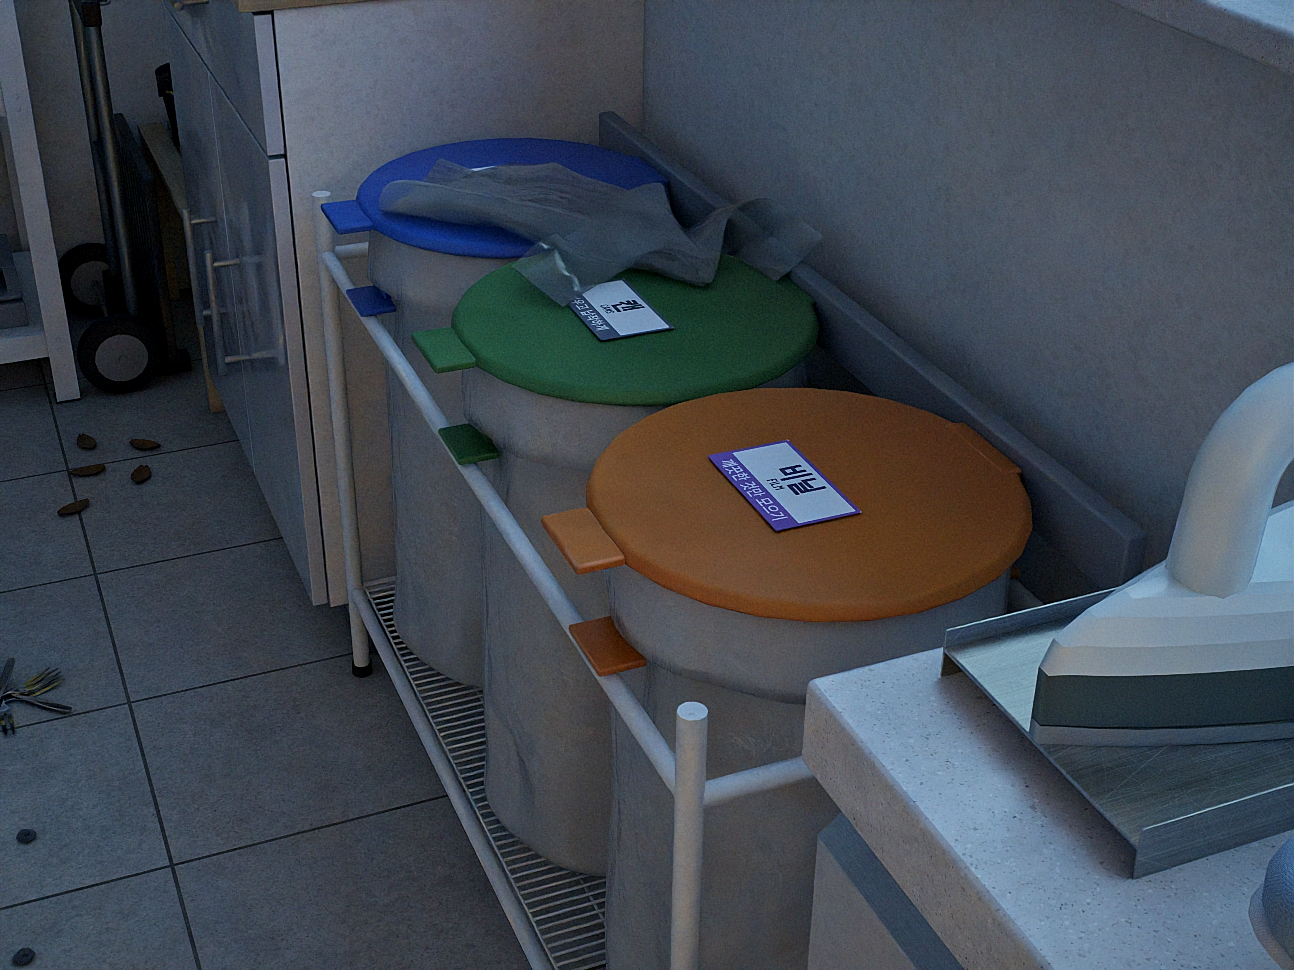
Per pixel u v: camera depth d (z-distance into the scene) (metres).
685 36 1.796
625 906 1.320
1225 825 0.585
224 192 2.128
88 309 2.974
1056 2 1.204
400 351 1.622
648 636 1.152
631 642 1.171
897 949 0.665
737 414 1.294
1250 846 0.594
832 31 1.506
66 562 2.313
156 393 2.744
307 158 1.815
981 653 0.667
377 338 1.651
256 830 1.858
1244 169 1.061
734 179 1.749
